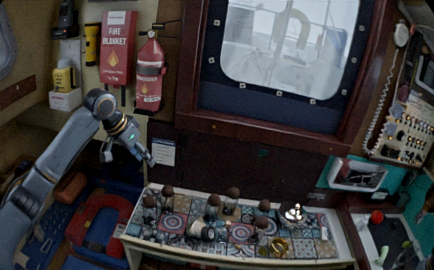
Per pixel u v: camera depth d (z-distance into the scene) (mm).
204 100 783
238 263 653
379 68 598
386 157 768
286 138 764
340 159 802
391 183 847
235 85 747
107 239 983
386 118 668
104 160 478
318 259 681
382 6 492
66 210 1060
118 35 605
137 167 1534
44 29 579
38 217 339
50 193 1059
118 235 960
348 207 848
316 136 767
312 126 794
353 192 886
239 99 771
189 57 660
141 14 613
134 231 697
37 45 582
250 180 875
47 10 540
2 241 171
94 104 426
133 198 1277
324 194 887
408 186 850
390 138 716
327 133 801
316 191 881
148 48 595
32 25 503
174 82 723
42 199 360
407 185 809
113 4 594
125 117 518
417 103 629
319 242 753
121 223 1029
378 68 598
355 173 809
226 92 763
